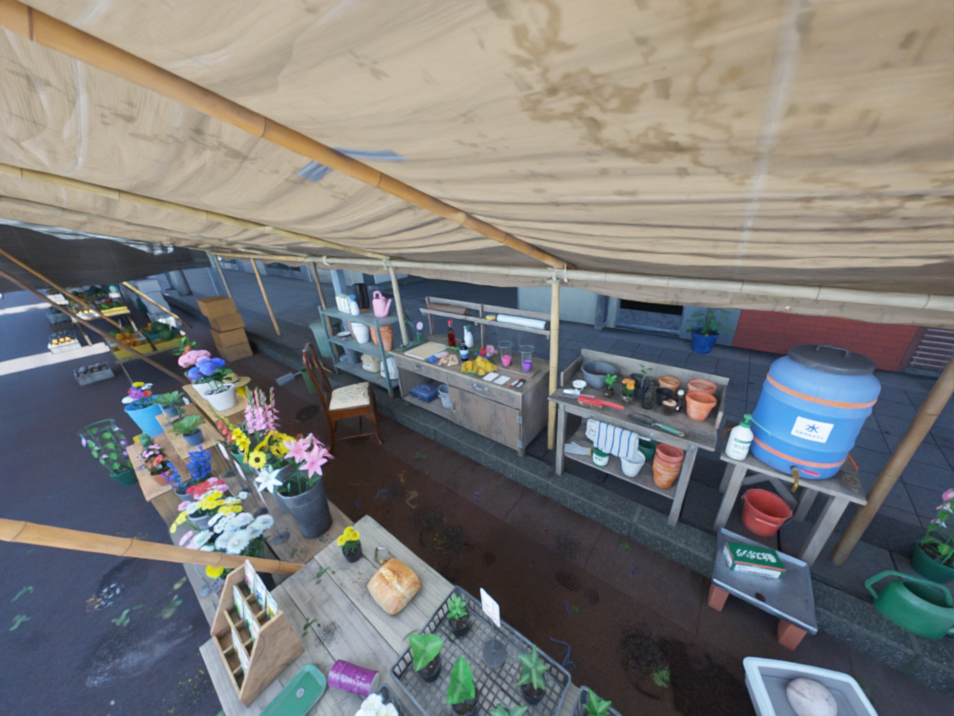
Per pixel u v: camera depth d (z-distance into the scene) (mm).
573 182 653
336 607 1317
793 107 332
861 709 1244
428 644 1059
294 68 429
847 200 510
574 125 445
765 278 1352
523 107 413
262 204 1144
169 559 1124
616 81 345
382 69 390
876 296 1217
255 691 1055
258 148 783
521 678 972
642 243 1020
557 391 2239
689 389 1994
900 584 1437
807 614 1471
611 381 2059
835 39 258
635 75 333
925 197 457
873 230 602
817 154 396
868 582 1510
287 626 1102
